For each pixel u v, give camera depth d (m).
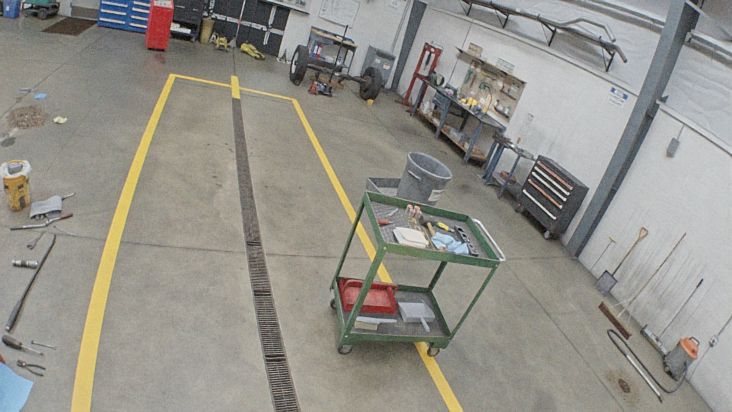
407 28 9.616
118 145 2.961
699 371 3.031
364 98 7.966
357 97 8.039
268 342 2.008
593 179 4.950
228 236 2.633
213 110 4.484
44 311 1.402
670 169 3.820
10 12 4.565
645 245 4.074
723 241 3.047
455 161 6.725
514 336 2.900
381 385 2.040
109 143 2.921
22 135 2.370
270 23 8.199
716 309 3.002
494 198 5.820
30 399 1.020
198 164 3.282
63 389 1.167
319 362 2.024
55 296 1.512
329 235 3.183
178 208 2.641
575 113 5.314
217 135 3.938
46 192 2.053
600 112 4.890
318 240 3.058
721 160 3.142
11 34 4.022
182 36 7.362
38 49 3.961
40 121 2.643
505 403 2.209
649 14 3.985
